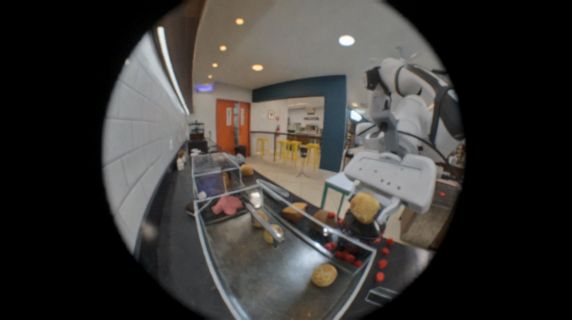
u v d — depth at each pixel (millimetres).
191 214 337
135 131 201
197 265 172
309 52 1734
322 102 6110
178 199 417
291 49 1686
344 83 2481
